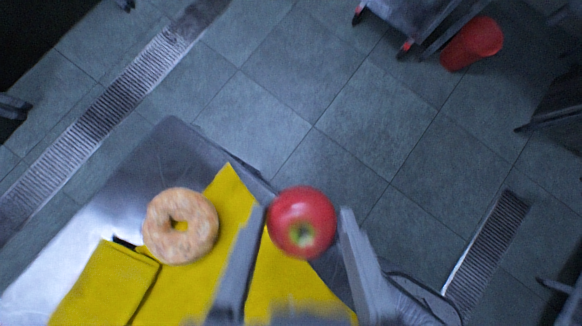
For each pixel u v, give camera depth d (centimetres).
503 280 114.7
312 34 124.4
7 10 115.0
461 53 112.5
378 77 123.9
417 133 121.4
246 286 12.6
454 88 126.0
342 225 17.5
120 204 26.5
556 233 119.6
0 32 113.4
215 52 119.5
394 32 127.9
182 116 114.2
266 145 115.2
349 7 128.0
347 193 114.9
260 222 16.7
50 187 105.8
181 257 23.1
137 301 24.3
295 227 17.3
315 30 124.8
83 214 26.1
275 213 17.7
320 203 17.8
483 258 115.4
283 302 26.2
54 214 104.8
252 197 27.4
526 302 114.1
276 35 123.0
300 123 117.8
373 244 112.6
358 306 12.5
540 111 121.2
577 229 120.6
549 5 120.0
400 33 128.0
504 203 119.4
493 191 120.1
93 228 25.9
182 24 120.2
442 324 27.2
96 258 24.5
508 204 119.8
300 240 17.6
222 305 10.6
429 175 118.9
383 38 127.0
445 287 112.2
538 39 133.5
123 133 111.3
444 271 113.3
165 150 27.5
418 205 116.6
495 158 122.5
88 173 108.0
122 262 24.6
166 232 24.5
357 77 123.1
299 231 17.8
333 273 27.1
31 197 105.0
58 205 105.4
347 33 125.9
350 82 122.4
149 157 27.3
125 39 117.2
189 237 23.9
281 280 26.5
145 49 116.9
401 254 112.9
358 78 123.0
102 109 111.8
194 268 26.0
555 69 131.8
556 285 106.8
